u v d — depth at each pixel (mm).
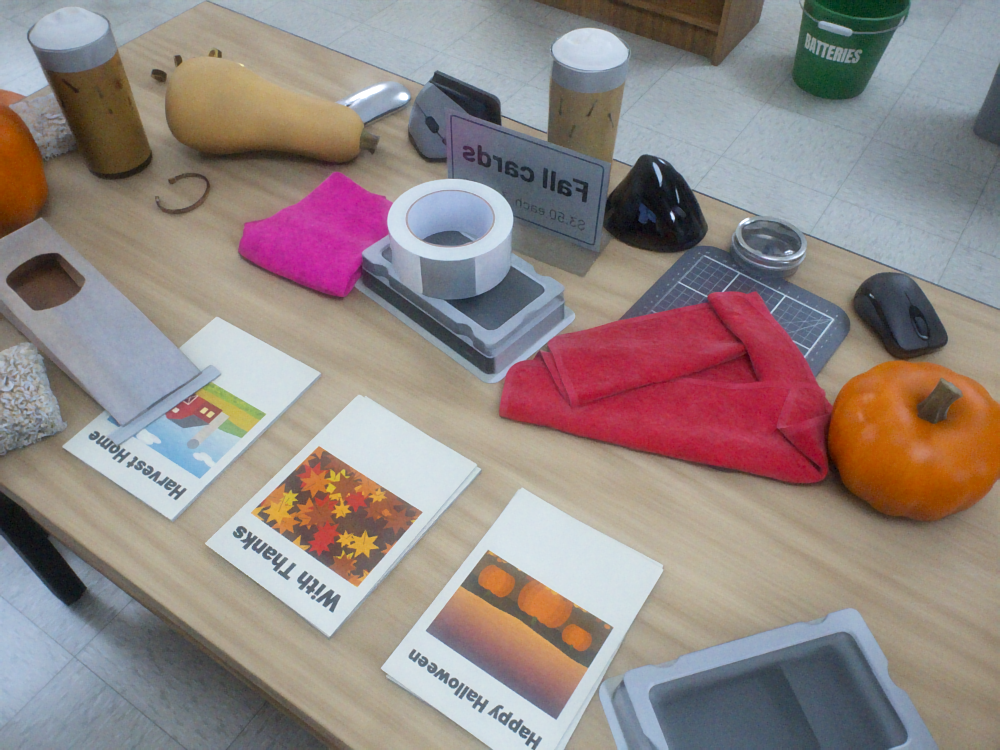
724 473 700
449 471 693
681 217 856
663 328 797
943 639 611
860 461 641
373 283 821
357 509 670
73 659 1366
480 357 756
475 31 2647
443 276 749
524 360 771
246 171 951
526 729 563
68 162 958
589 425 718
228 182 938
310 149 930
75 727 1299
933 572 645
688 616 620
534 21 2690
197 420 724
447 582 635
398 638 607
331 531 657
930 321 777
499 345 759
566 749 560
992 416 633
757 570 645
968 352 789
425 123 959
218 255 862
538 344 788
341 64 1096
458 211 814
